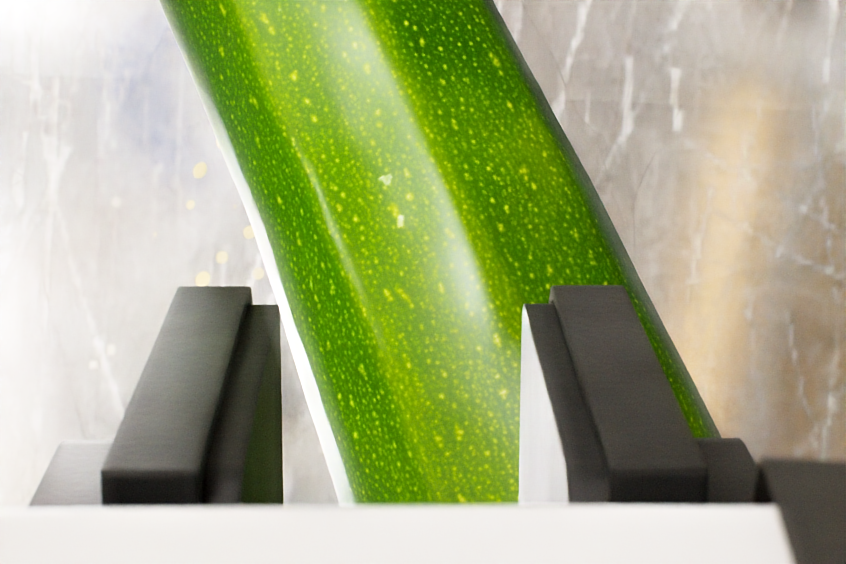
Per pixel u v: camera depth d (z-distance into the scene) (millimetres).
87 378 257
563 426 107
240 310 126
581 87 260
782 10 261
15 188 257
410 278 214
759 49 261
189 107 258
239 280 258
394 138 217
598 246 221
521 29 260
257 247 258
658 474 97
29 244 257
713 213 260
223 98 228
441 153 216
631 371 113
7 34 257
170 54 258
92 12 258
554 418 108
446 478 211
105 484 96
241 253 258
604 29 260
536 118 224
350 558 55
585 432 106
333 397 221
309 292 221
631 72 260
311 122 220
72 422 257
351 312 216
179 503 97
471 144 218
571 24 260
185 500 97
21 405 256
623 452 99
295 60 221
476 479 210
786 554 56
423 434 212
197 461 98
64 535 57
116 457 98
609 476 98
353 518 58
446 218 214
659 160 260
